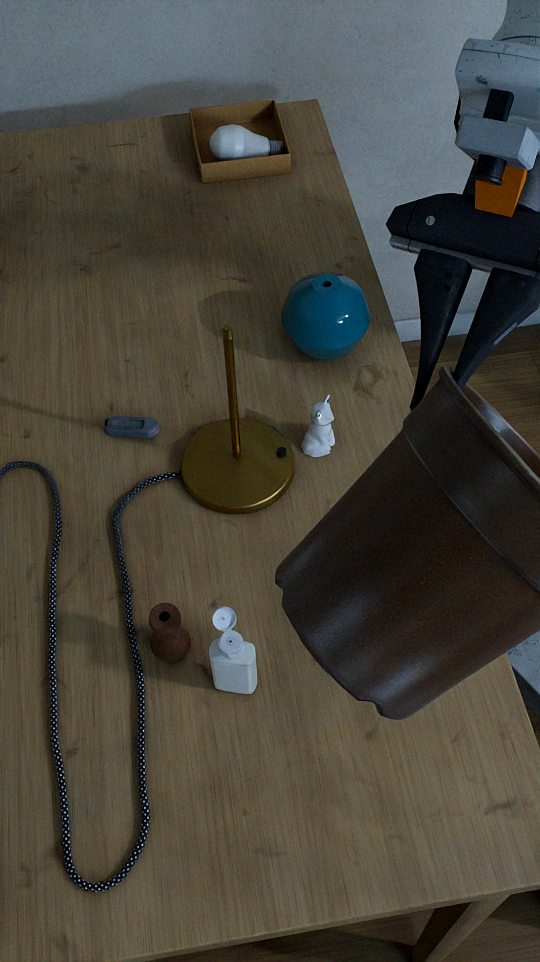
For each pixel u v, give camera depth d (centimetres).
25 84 156.5
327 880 81.2
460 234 53.0
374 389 115.0
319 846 82.9
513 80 46.3
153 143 146.4
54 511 105.0
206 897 80.6
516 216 52.0
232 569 100.1
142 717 89.7
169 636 89.1
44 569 100.5
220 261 129.6
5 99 158.1
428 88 169.5
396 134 176.4
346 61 162.6
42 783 86.7
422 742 88.4
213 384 116.0
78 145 146.4
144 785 85.8
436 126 176.4
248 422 110.2
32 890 81.2
